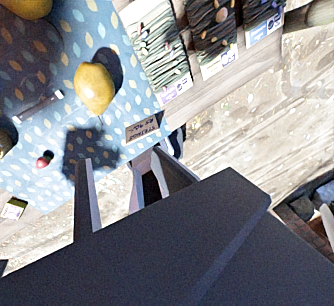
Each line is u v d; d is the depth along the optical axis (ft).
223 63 0.852
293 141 5.251
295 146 5.408
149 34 0.713
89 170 0.234
